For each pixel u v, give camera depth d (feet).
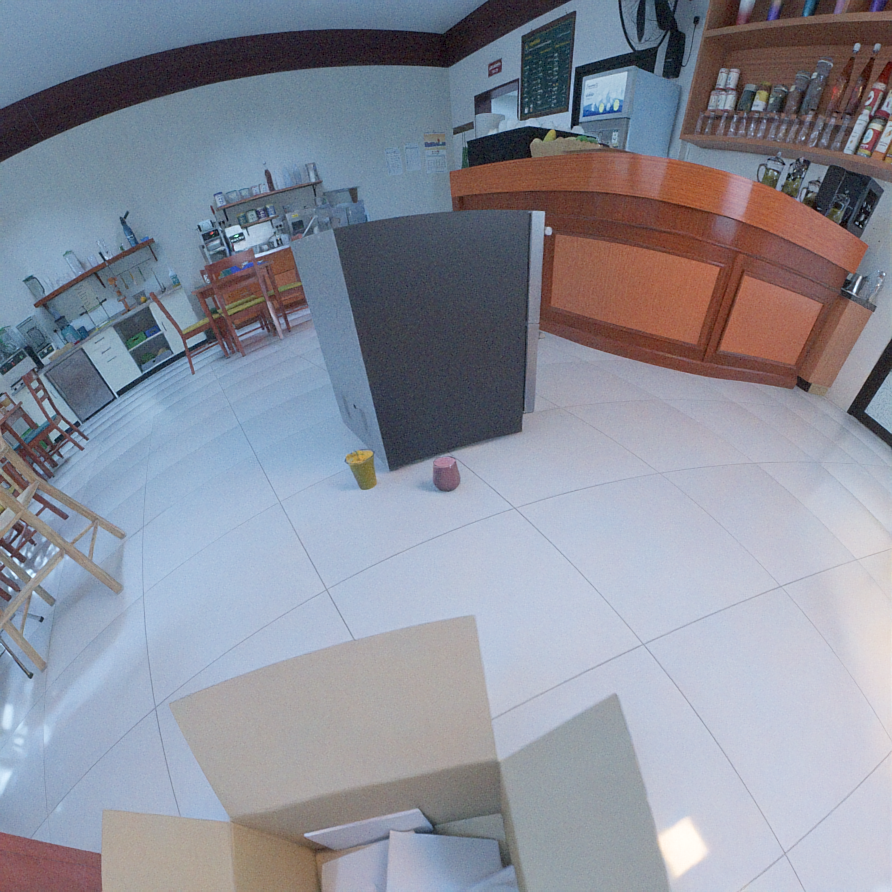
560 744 1.487
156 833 1.365
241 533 3.310
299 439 3.683
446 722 1.604
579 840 1.441
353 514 3.287
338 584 3.108
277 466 3.557
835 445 4.014
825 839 2.709
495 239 1.092
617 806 1.313
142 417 4.770
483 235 1.043
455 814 2.537
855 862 2.675
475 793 2.177
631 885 1.282
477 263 1.296
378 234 0.862
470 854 2.528
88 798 2.789
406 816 2.257
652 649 2.971
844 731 2.874
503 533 3.197
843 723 2.888
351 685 1.437
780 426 3.966
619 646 2.973
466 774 1.852
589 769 1.393
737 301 2.510
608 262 2.453
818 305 2.289
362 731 1.567
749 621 3.048
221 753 1.497
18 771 2.870
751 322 2.914
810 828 2.724
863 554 3.349
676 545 3.199
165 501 3.596
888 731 2.887
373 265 1.101
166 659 3.023
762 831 2.720
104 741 2.889
